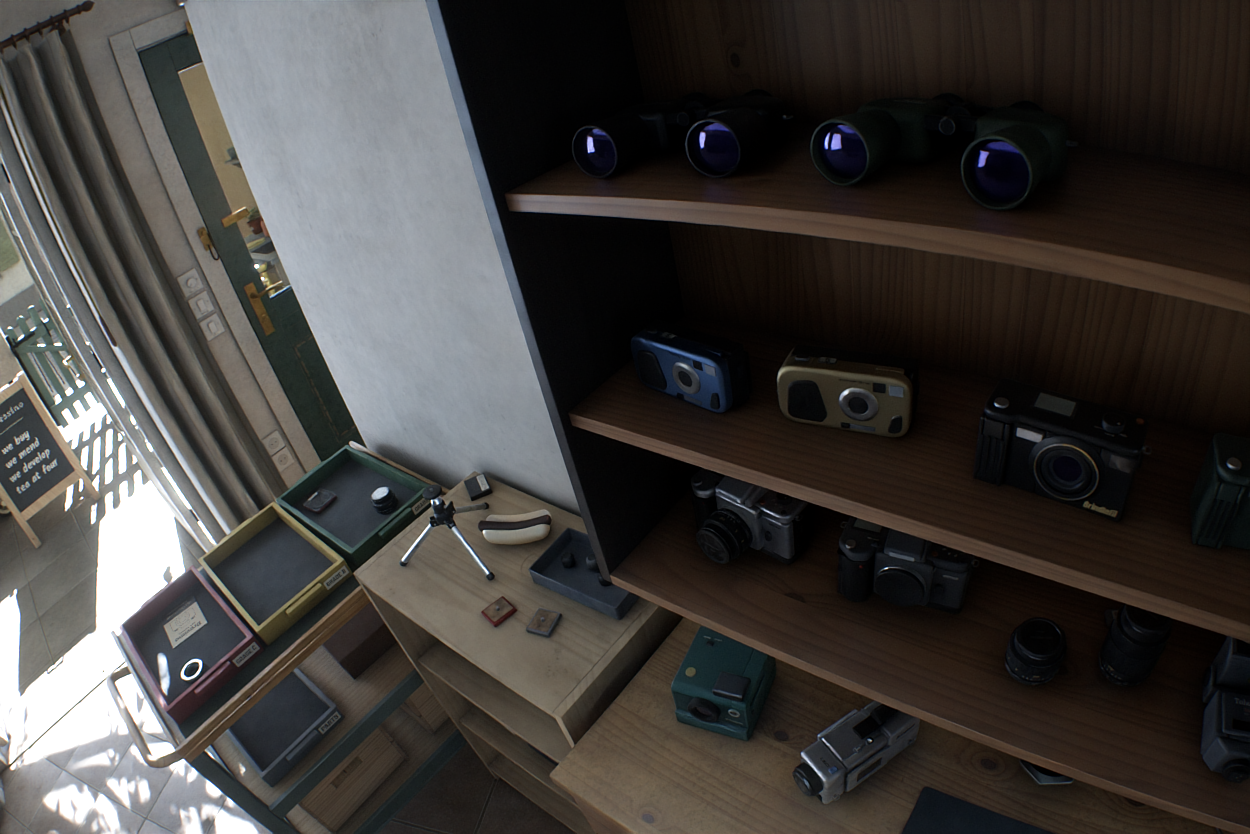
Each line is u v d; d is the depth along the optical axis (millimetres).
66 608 2873
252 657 1352
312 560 1574
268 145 1368
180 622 1472
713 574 877
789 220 462
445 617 1238
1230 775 473
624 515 905
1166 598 423
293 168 1353
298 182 1373
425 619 1242
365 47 986
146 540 3211
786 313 797
